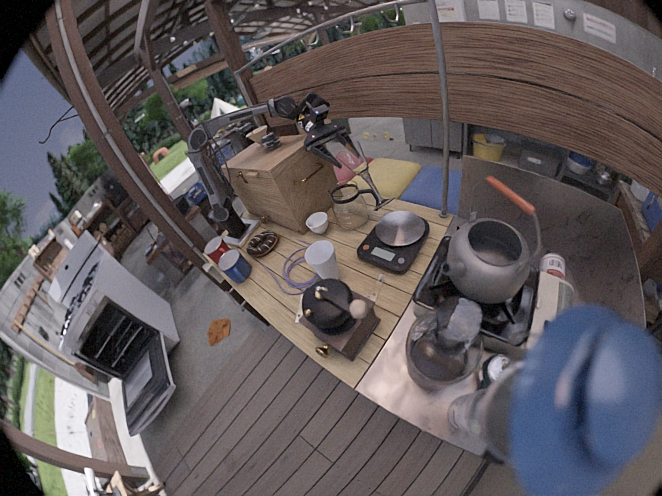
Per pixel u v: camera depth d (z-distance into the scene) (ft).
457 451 2.166
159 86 4.591
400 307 1.526
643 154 0.443
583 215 1.014
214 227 8.015
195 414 3.298
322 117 1.664
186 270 6.589
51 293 2.011
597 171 3.705
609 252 0.832
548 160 4.701
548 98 0.858
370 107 1.902
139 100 8.445
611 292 0.717
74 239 7.001
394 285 1.654
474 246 1.223
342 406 3.116
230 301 5.250
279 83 2.196
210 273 2.974
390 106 1.776
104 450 1.661
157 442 2.751
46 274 3.099
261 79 2.262
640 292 0.424
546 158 4.712
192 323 5.068
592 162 4.012
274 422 3.087
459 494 1.649
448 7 3.388
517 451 0.165
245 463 2.570
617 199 1.496
